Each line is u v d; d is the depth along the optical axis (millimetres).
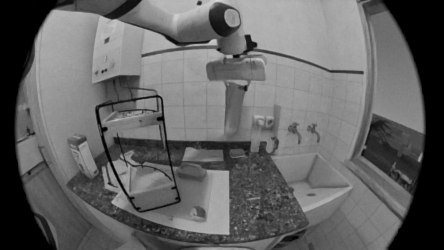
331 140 734
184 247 441
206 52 665
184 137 845
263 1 519
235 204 435
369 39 210
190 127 822
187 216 369
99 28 335
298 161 879
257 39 637
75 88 368
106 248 425
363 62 320
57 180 317
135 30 478
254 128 832
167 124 811
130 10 79
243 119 810
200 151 829
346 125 570
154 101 755
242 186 534
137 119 279
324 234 509
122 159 638
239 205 429
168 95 747
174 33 226
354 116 487
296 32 596
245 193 491
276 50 658
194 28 202
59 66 196
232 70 367
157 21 171
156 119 311
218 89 744
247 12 564
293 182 957
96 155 600
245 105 780
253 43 310
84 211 417
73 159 365
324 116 808
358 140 464
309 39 605
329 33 535
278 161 867
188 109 781
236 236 297
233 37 269
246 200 453
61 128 283
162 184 406
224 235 302
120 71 468
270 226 319
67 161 311
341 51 487
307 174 939
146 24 157
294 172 916
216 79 409
